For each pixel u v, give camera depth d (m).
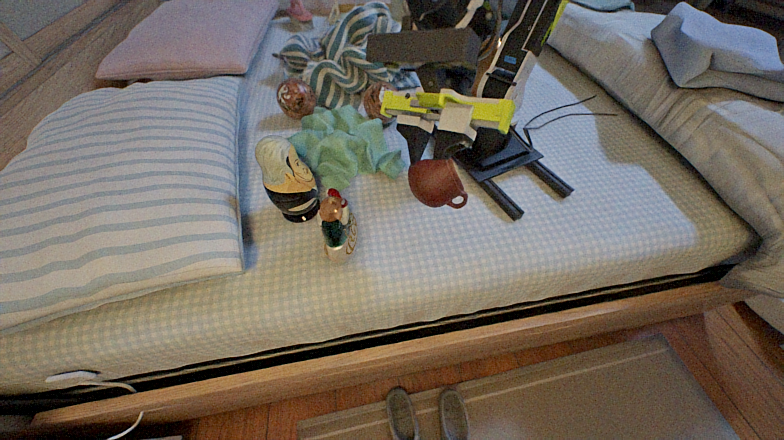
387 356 0.526
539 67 0.917
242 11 0.910
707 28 0.639
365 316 0.466
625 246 0.501
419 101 0.327
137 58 0.745
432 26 0.281
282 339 0.484
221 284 0.445
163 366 0.481
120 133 0.478
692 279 0.711
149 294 0.434
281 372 0.508
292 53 0.783
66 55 0.720
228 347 0.464
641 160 0.633
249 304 0.428
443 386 0.820
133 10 0.980
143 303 0.425
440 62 0.251
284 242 0.494
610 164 0.624
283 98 0.650
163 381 0.787
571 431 0.750
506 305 0.569
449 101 0.325
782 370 0.848
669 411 0.778
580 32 0.819
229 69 0.771
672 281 0.708
